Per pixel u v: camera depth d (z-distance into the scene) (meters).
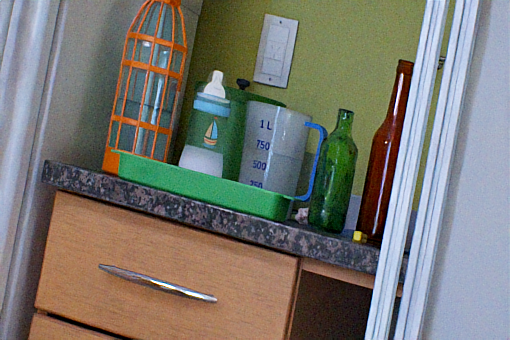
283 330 1.700
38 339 1.813
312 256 1.654
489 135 1.544
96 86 1.977
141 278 1.730
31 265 1.870
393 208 1.206
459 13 1.537
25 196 1.835
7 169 1.776
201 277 1.742
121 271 1.746
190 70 2.393
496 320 1.526
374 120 2.275
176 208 1.718
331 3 2.316
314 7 2.326
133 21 1.895
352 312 2.087
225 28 2.377
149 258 1.768
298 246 1.661
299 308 1.742
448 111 1.539
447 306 1.545
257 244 1.741
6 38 1.744
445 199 1.545
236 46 2.368
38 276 1.898
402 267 1.616
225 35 2.376
